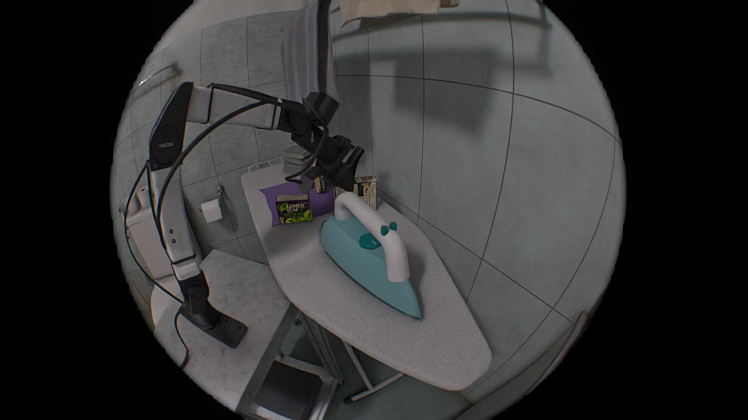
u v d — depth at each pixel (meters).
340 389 0.877
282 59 0.809
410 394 0.834
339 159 0.556
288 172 0.928
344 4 0.397
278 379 0.710
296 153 0.869
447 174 0.609
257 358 0.341
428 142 0.634
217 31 0.807
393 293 0.388
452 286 0.437
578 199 0.314
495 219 0.510
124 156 0.701
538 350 0.409
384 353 0.324
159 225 0.252
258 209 0.700
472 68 0.442
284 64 0.817
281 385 0.685
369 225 0.403
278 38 1.010
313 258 0.523
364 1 0.333
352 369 0.989
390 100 0.713
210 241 1.215
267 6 0.885
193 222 1.118
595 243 0.280
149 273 0.980
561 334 0.342
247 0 0.802
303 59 0.652
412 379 0.916
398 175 0.792
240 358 0.332
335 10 0.627
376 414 0.736
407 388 0.869
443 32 0.462
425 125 0.624
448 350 0.316
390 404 0.789
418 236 0.579
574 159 0.307
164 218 0.282
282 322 0.434
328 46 0.580
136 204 0.765
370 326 0.372
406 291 0.375
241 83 1.014
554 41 0.247
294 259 0.519
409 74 0.609
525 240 0.446
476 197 0.545
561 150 0.329
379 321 0.381
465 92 0.482
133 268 0.868
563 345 0.246
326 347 0.689
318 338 0.636
